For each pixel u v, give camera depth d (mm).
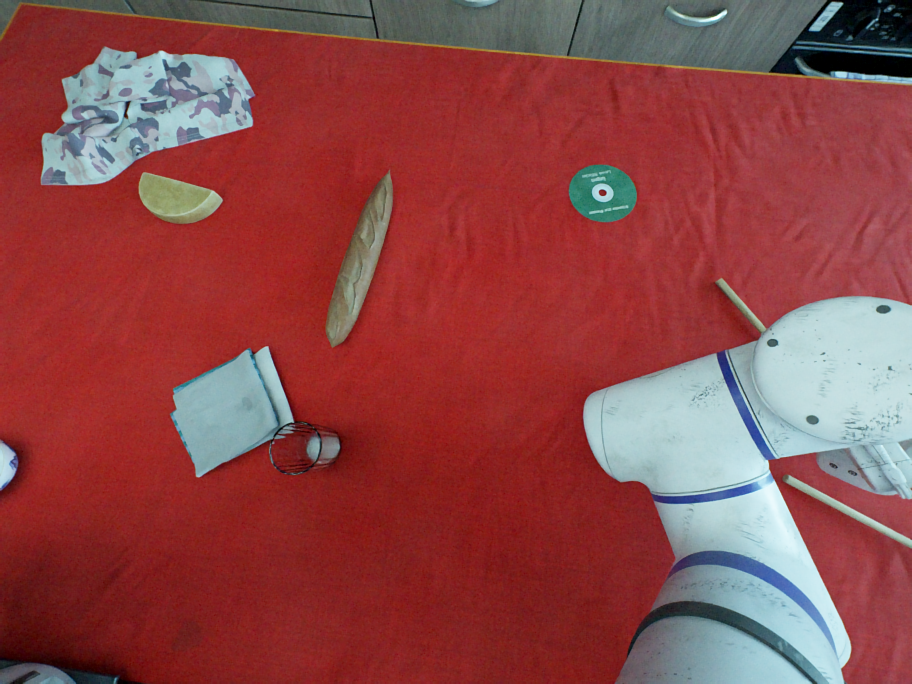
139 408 587
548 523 539
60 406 589
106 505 552
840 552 526
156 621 513
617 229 659
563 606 512
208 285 640
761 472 320
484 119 723
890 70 822
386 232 662
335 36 780
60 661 503
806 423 257
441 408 582
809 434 262
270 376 580
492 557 528
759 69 853
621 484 551
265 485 556
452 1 807
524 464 560
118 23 794
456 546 532
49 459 569
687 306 621
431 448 567
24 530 544
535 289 632
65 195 688
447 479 555
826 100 724
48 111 737
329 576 524
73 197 686
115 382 598
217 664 500
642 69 749
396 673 495
